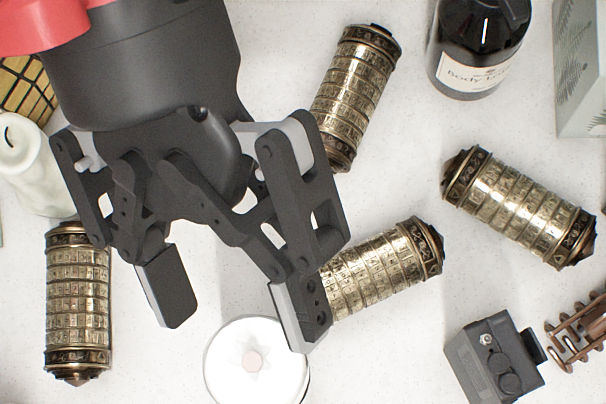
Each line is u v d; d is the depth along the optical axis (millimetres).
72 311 723
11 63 750
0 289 777
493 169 729
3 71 749
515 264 762
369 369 752
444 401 745
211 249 775
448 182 739
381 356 753
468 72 729
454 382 747
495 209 729
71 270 728
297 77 798
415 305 759
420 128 785
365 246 727
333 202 382
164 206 418
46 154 701
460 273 762
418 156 781
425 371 750
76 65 358
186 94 364
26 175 689
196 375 757
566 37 744
